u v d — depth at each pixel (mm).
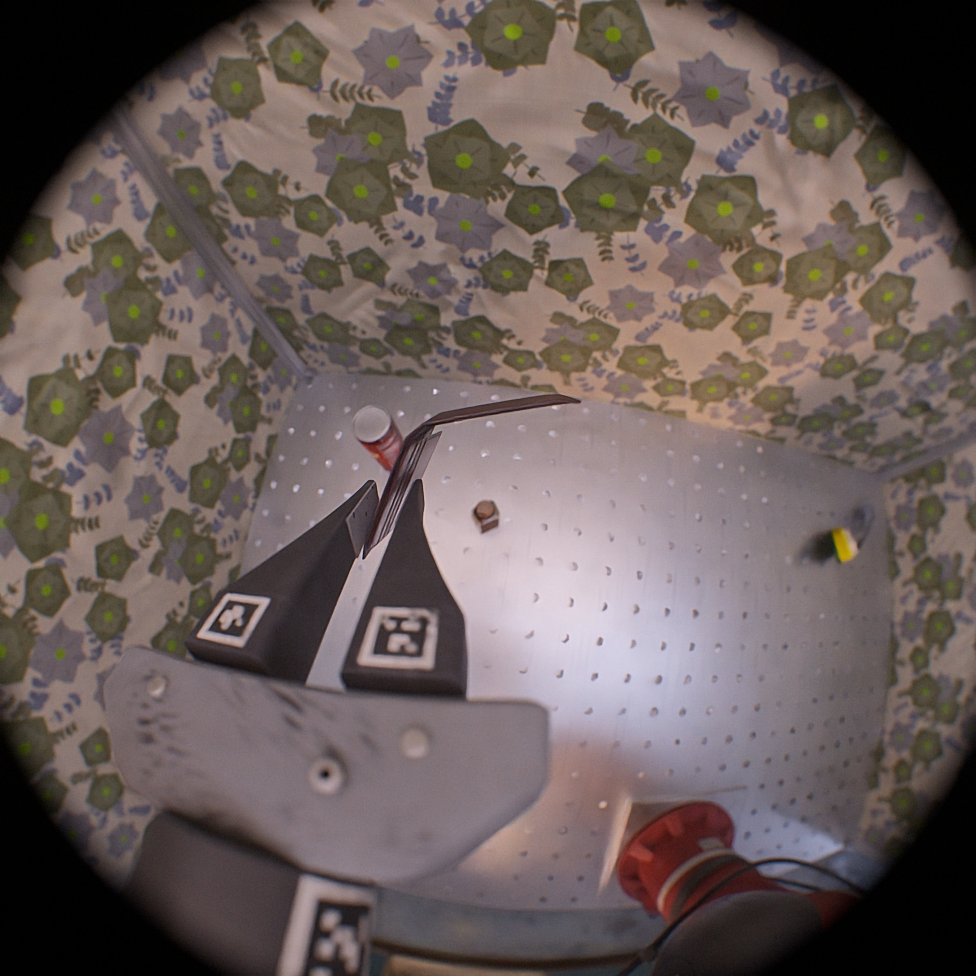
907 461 409
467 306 389
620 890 307
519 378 524
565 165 203
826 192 137
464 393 557
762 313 287
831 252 183
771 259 223
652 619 447
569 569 471
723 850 256
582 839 353
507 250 301
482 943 743
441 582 99
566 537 483
